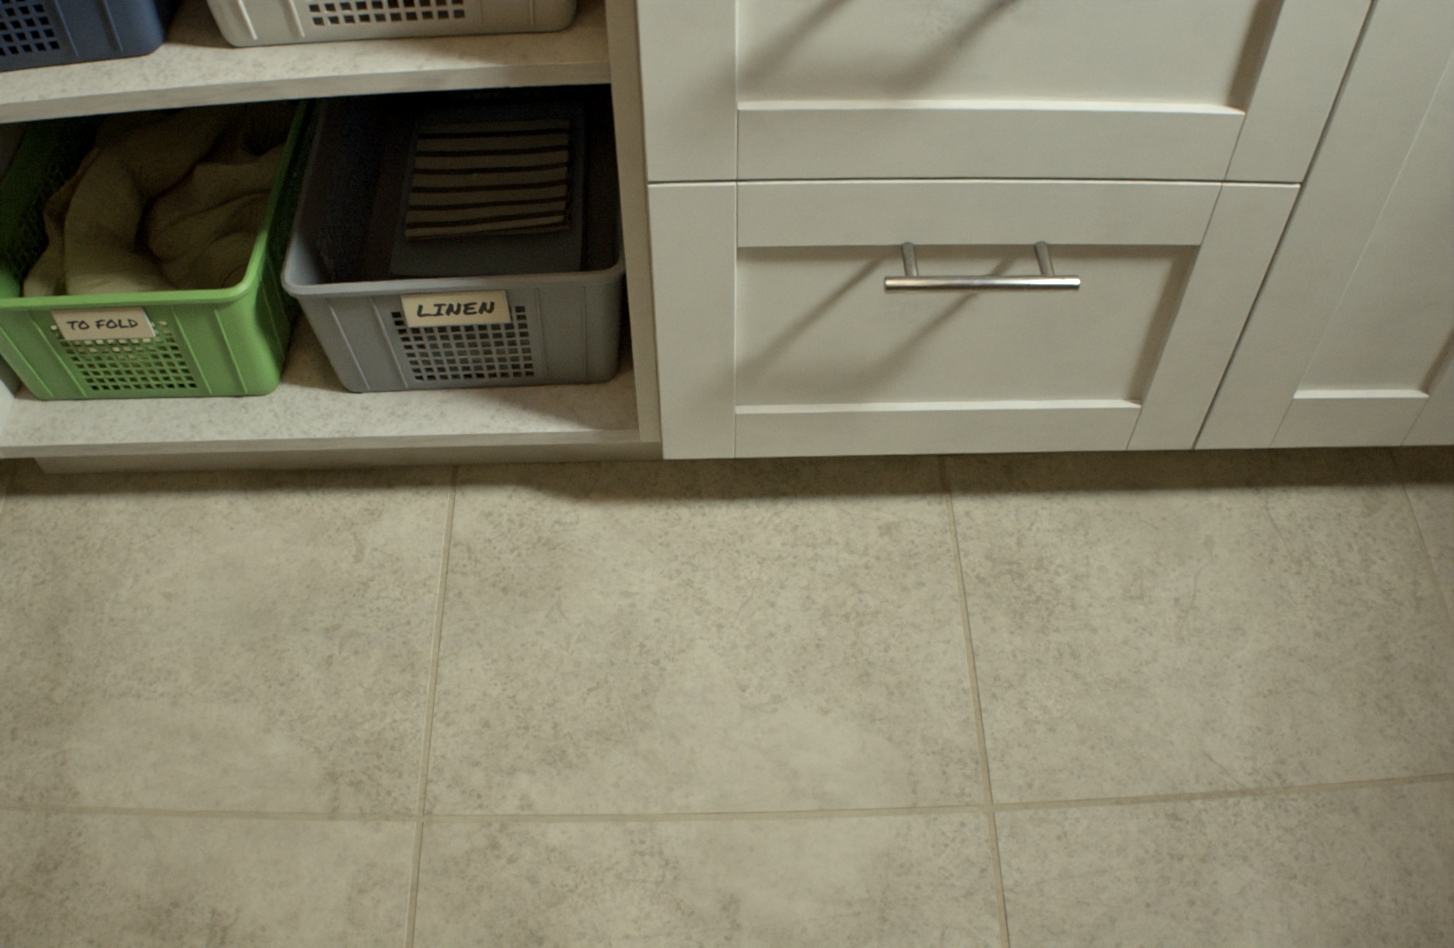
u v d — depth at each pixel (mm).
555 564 1210
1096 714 1108
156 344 1111
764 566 1203
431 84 869
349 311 1079
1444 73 817
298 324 1230
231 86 864
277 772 1095
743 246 947
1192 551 1199
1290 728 1091
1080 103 849
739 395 1092
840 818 1062
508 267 1228
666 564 1207
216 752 1106
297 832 1064
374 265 1266
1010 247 958
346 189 1226
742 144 872
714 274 970
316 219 1135
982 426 1114
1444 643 1132
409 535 1232
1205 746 1086
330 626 1177
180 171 1295
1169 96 844
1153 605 1167
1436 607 1154
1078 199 909
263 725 1121
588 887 1034
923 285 918
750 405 1103
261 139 1331
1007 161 882
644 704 1127
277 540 1232
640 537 1225
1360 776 1062
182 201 1269
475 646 1163
